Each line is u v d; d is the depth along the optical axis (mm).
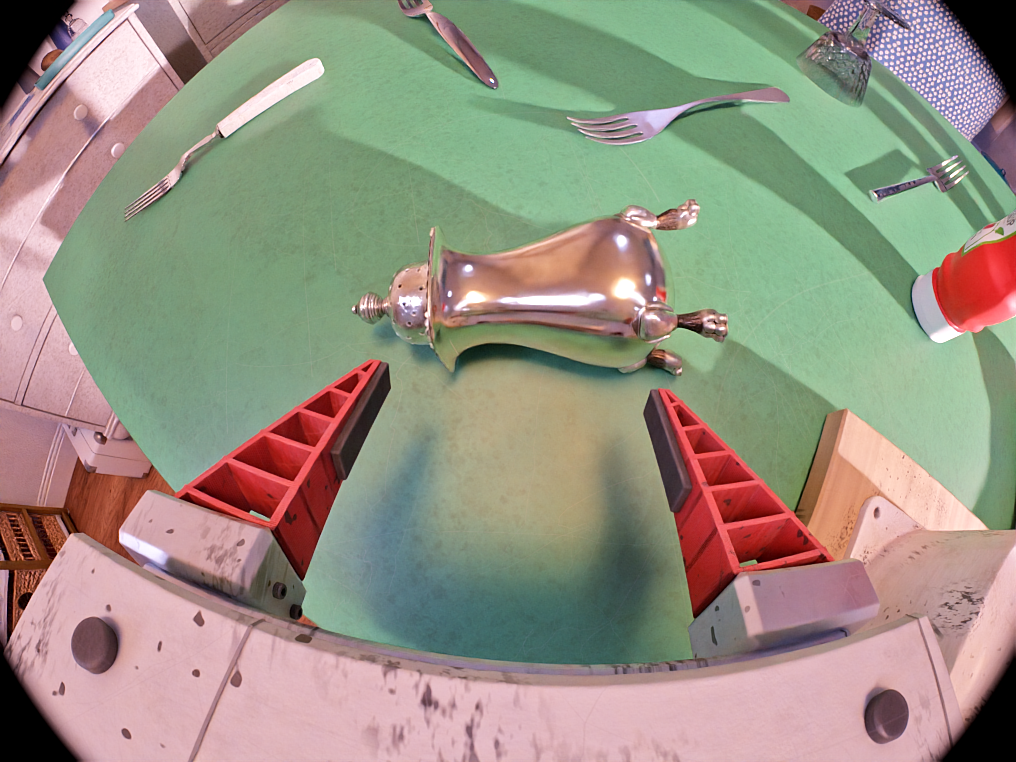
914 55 259
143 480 894
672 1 251
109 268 196
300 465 70
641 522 149
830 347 164
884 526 121
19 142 235
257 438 67
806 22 260
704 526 62
